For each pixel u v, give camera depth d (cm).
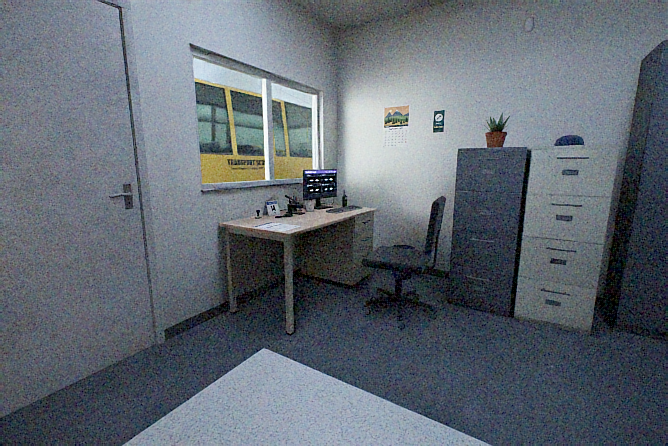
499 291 243.2
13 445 132.5
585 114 248.7
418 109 317.7
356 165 365.1
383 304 266.4
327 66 343.4
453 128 302.6
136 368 182.6
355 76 349.3
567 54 249.2
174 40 198.2
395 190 343.8
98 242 173.0
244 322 236.0
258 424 53.0
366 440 49.9
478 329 225.8
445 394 161.9
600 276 258.8
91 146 166.1
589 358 192.0
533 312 232.7
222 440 49.9
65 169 157.7
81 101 160.7
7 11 135.7
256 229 216.0
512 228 232.0
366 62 340.0
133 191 186.0
